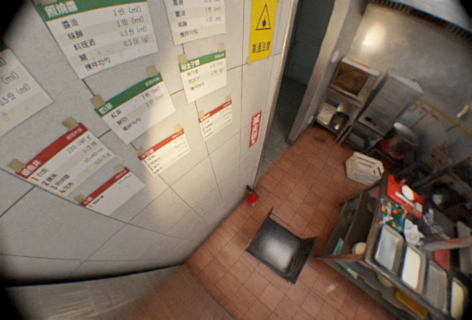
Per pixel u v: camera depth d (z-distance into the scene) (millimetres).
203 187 699
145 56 209
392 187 913
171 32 214
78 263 295
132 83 221
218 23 266
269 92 655
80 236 272
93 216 285
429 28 861
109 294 325
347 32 1131
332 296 1075
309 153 2134
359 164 1957
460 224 626
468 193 980
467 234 541
